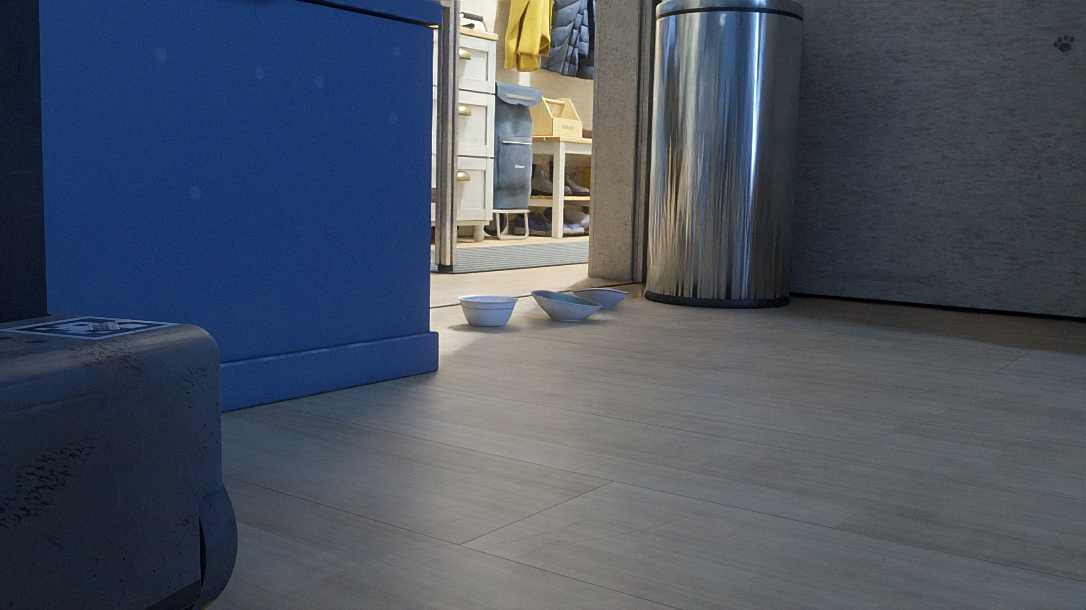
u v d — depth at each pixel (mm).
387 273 1186
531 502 750
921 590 598
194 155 959
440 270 2656
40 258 503
